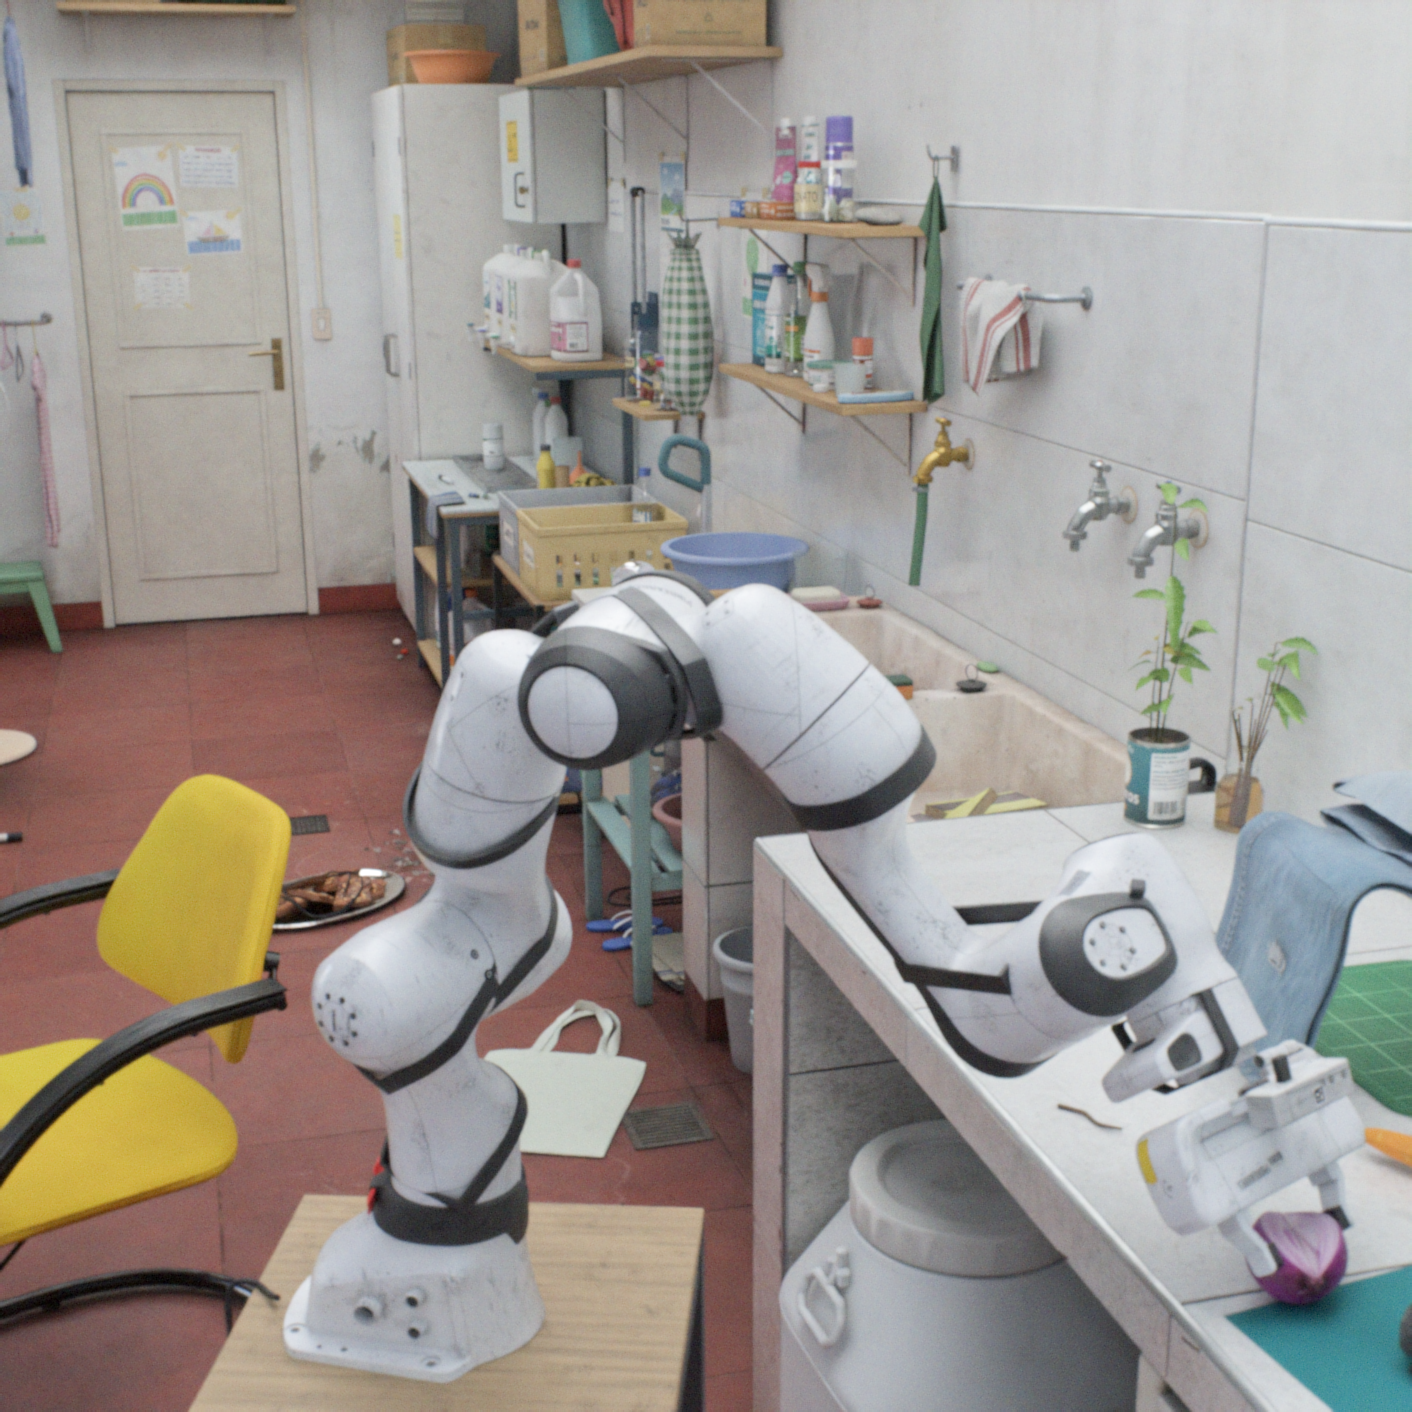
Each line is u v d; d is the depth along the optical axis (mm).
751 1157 3445
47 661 6966
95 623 7453
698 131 4934
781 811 3808
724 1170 3401
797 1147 2315
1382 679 2142
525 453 6798
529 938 1555
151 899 2823
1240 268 2487
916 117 3517
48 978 4231
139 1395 2787
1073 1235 1519
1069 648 3063
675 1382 1571
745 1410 2745
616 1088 3678
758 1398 2517
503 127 6296
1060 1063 1739
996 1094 1681
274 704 6386
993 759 3213
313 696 6480
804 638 1336
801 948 2244
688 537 4338
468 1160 1562
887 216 3462
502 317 6174
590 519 5426
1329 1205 1394
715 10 4180
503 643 1430
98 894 2906
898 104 3596
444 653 6187
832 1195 2346
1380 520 2122
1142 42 2696
